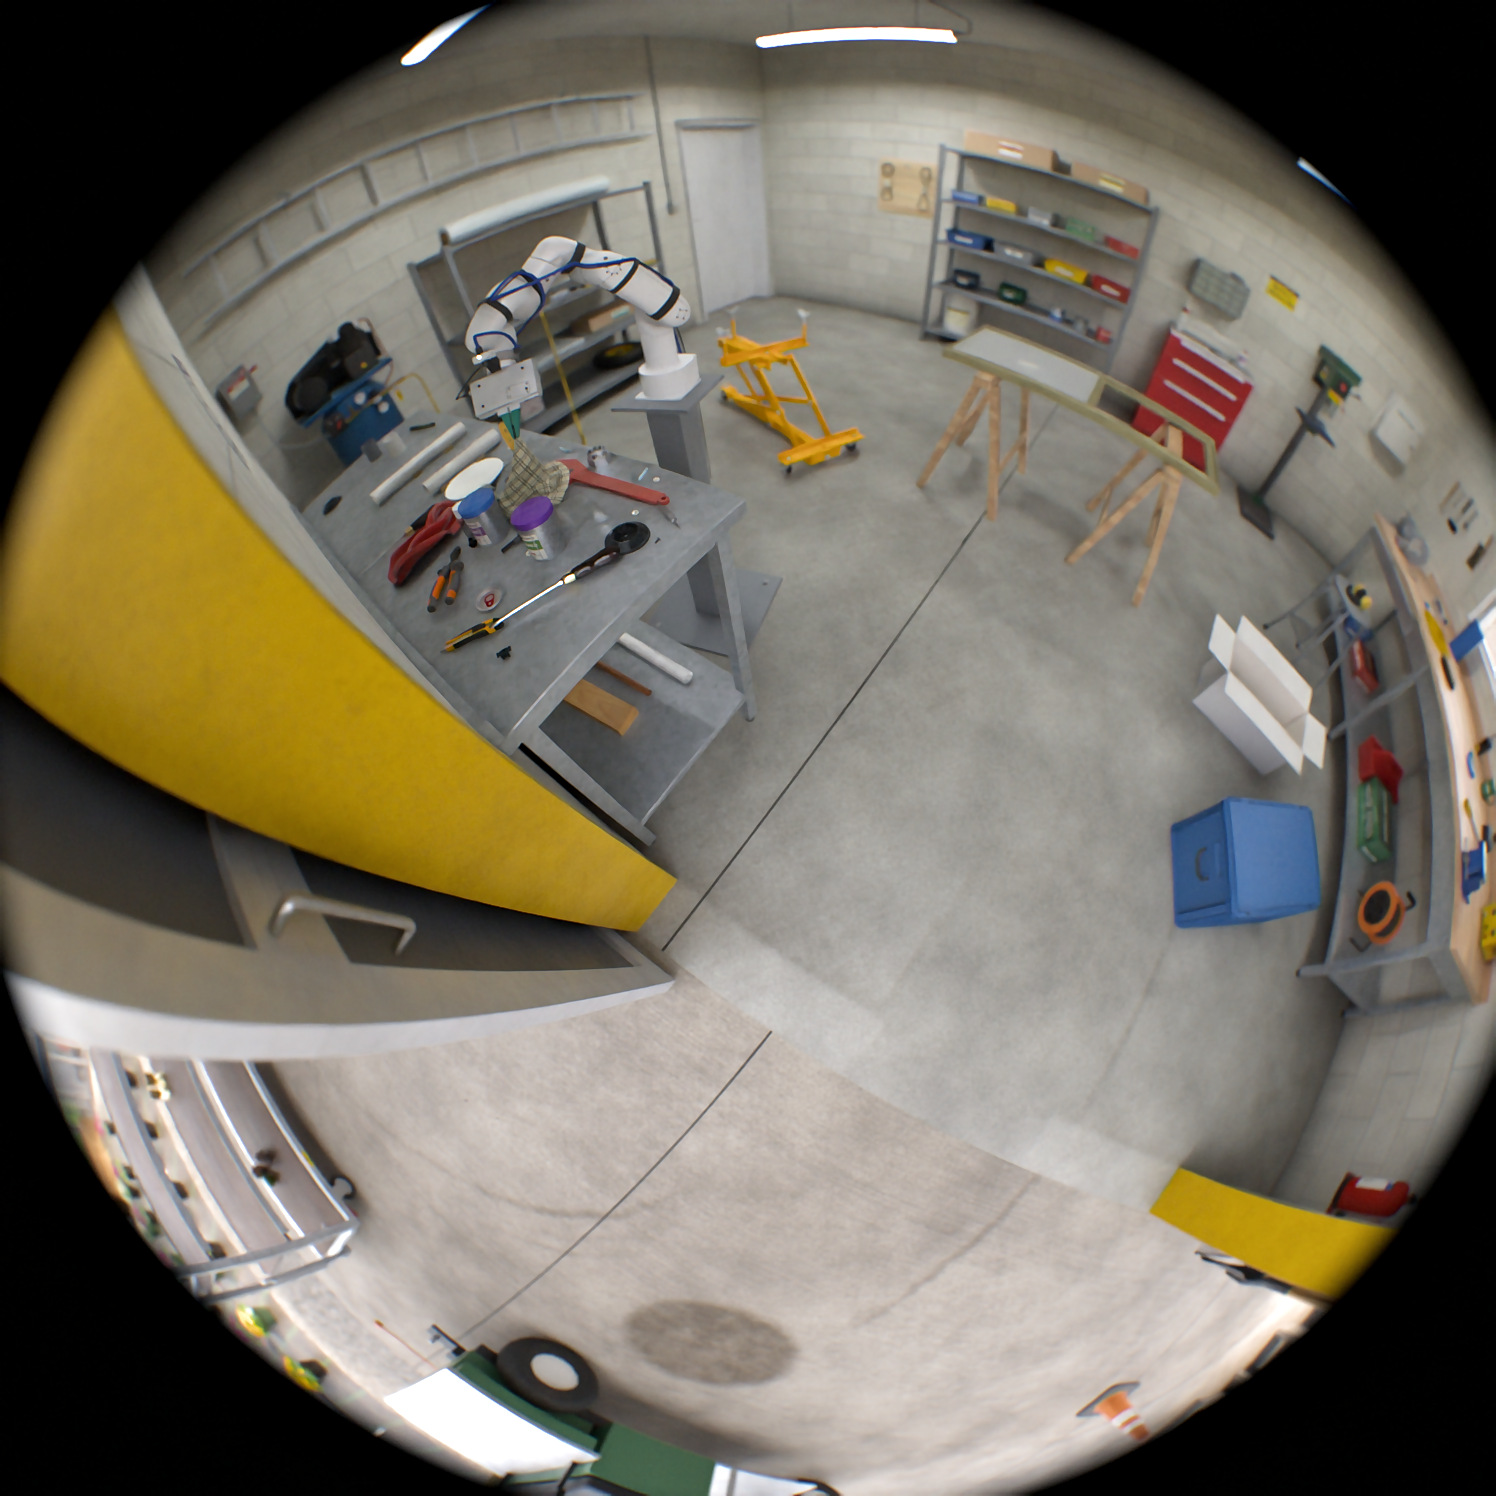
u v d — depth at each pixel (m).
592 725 1.475
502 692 0.716
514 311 0.606
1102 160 0.940
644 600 0.794
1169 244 1.242
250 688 0.232
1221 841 1.136
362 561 0.909
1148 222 1.195
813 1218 1.021
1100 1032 1.185
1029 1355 0.591
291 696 0.272
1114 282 1.784
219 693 0.206
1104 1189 0.930
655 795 1.377
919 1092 1.179
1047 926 1.348
